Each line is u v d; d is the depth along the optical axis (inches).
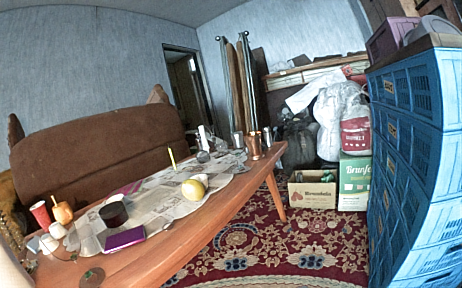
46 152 22.57
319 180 41.58
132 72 70.33
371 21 43.55
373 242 16.89
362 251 18.93
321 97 40.35
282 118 74.66
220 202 16.55
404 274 5.48
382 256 11.76
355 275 15.34
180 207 16.99
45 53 32.80
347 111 28.61
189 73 172.09
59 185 23.69
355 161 27.84
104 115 36.50
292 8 75.72
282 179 58.36
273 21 84.86
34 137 20.77
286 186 52.65
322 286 16.60
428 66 4.01
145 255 10.09
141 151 42.58
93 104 54.03
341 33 66.61
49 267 6.52
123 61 65.78
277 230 34.07
